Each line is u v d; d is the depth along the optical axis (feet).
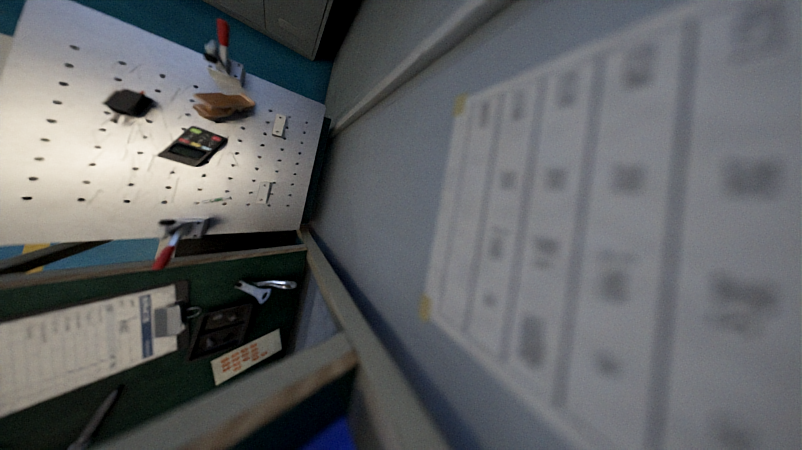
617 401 0.329
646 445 0.300
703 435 0.266
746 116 0.284
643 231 0.341
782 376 0.234
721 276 0.277
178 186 1.298
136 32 1.133
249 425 0.458
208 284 1.290
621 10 0.428
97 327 0.998
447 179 0.755
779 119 0.264
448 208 0.722
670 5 0.370
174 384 1.219
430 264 0.743
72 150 1.025
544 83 0.525
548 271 0.441
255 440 0.455
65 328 0.935
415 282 0.803
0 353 0.834
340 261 1.572
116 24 1.085
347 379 0.628
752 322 0.254
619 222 0.366
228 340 1.383
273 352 1.602
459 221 0.670
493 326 0.515
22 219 0.950
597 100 0.427
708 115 0.310
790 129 0.257
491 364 0.501
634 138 0.371
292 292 1.671
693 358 0.282
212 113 1.294
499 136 0.606
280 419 0.491
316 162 2.258
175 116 1.263
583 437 0.353
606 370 0.345
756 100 0.280
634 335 0.328
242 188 1.535
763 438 0.236
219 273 1.325
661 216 0.328
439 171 0.811
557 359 0.401
